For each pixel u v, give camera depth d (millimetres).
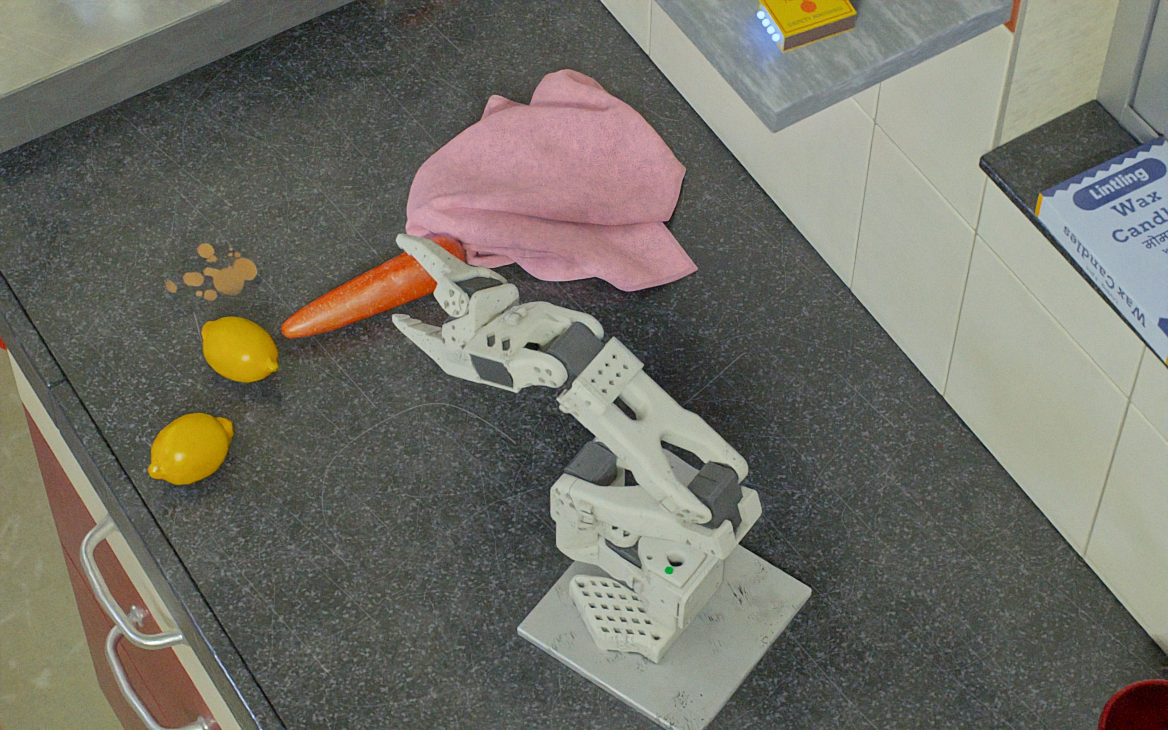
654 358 2078
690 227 2159
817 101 1672
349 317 2076
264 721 1881
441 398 2053
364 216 2162
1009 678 1908
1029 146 1824
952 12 1708
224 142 2209
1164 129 1808
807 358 2080
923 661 1916
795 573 1960
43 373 2063
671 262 2133
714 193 2181
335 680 1901
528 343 1776
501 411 2046
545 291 2117
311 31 2286
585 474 1843
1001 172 1810
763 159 2155
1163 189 1773
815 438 2033
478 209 2128
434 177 2150
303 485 2003
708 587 1884
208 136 2213
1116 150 1823
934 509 1995
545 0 2312
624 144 2194
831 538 1979
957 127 1854
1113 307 1749
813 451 2026
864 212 2037
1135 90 1821
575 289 2119
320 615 1934
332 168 2193
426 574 1956
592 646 1910
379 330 2092
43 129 2180
